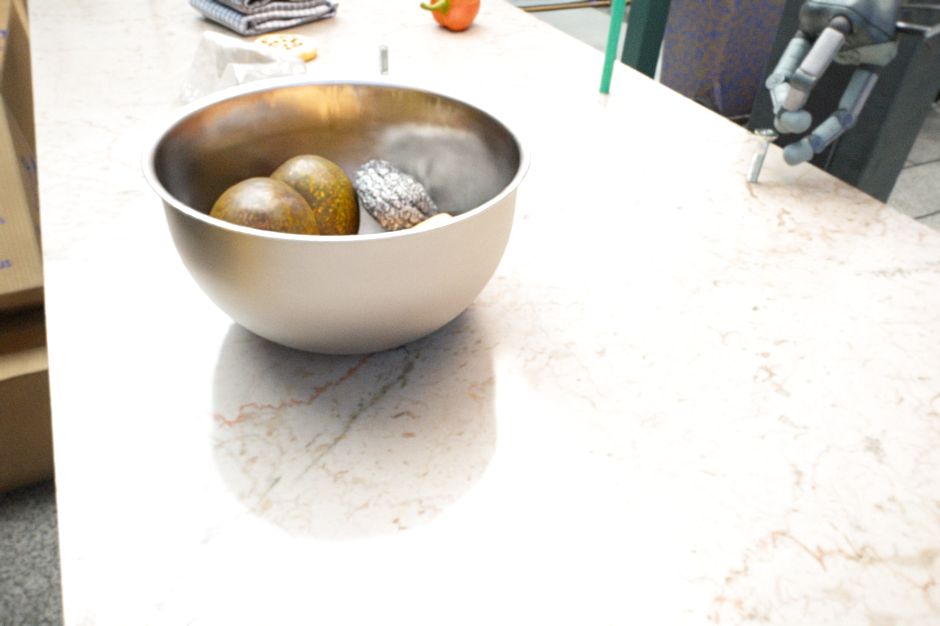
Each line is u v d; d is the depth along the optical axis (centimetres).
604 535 37.7
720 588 35.5
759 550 37.4
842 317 54.4
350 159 57.7
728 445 43.3
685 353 50.0
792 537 38.2
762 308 54.8
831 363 49.9
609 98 88.9
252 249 37.3
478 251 41.7
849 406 46.5
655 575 35.9
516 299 54.1
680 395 46.6
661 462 41.9
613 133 80.2
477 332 50.7
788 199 69.5
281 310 39.7
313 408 44.0
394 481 39.8
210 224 37.6
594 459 41.8
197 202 50.0
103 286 52.8
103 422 42.2
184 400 43.9
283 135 55.0
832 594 35.6
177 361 46.7
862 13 63.4
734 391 47.1
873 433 44.7
